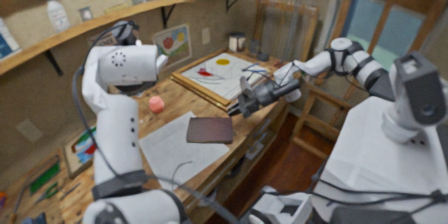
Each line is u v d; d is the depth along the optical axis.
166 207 0.190
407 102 0.120
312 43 1.379
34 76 0.409
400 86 0.145
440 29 0.558
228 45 1.343
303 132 1.800
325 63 0.509
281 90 0.519
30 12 0.309
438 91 0.087
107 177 0.164
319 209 0.227
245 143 0.870
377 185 0.139
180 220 0.203
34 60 0.388
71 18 0.435
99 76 0.215
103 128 0.185
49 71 0.454
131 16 0.638
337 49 0.468
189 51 1.047
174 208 0.202
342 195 0.172
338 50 0.467
